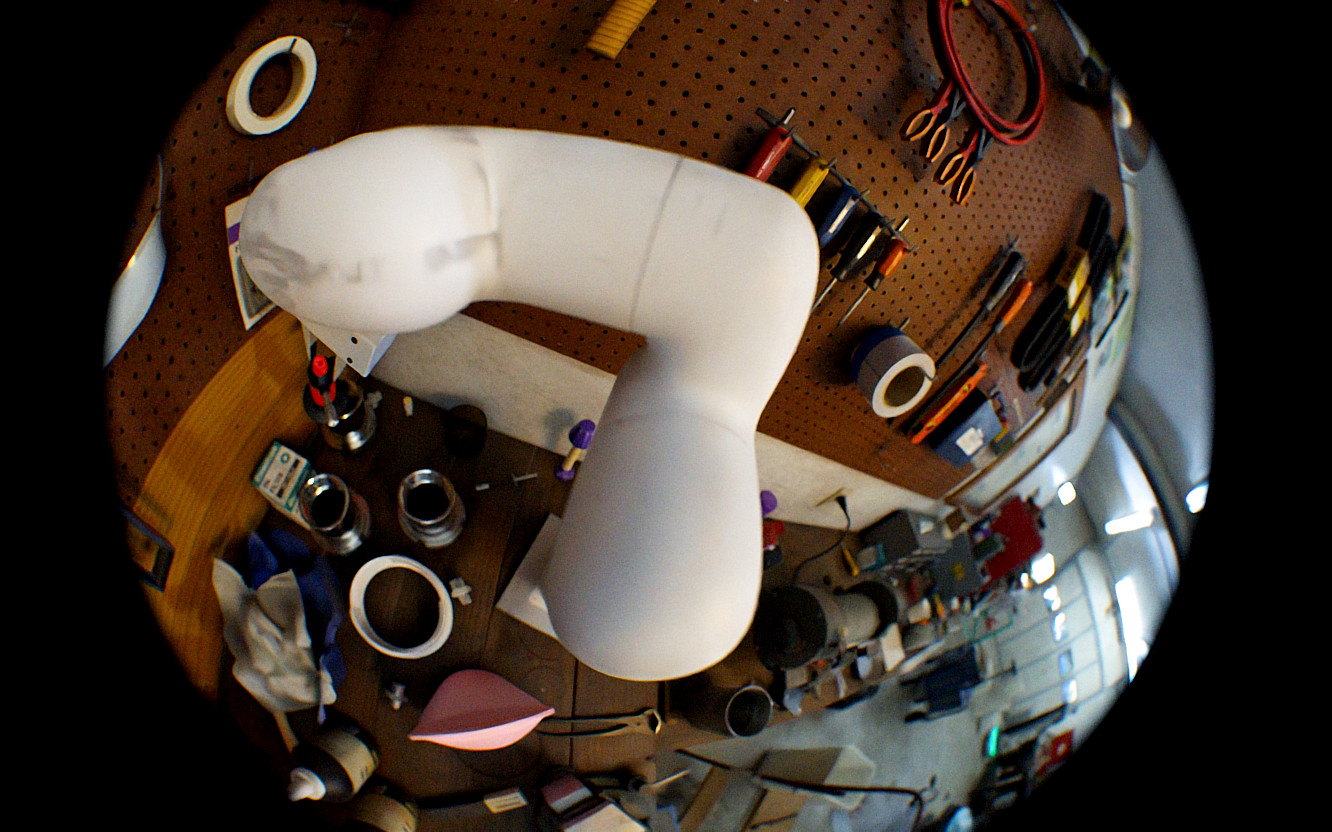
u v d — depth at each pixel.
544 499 0.541
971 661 1.136
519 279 0.104
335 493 0.285
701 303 0.099
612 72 0.207
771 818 0.287
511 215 0.087
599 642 0.071
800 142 0.243
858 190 0.276
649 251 0.091
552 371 0.493
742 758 0.770
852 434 0.559
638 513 0.087
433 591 0.327
